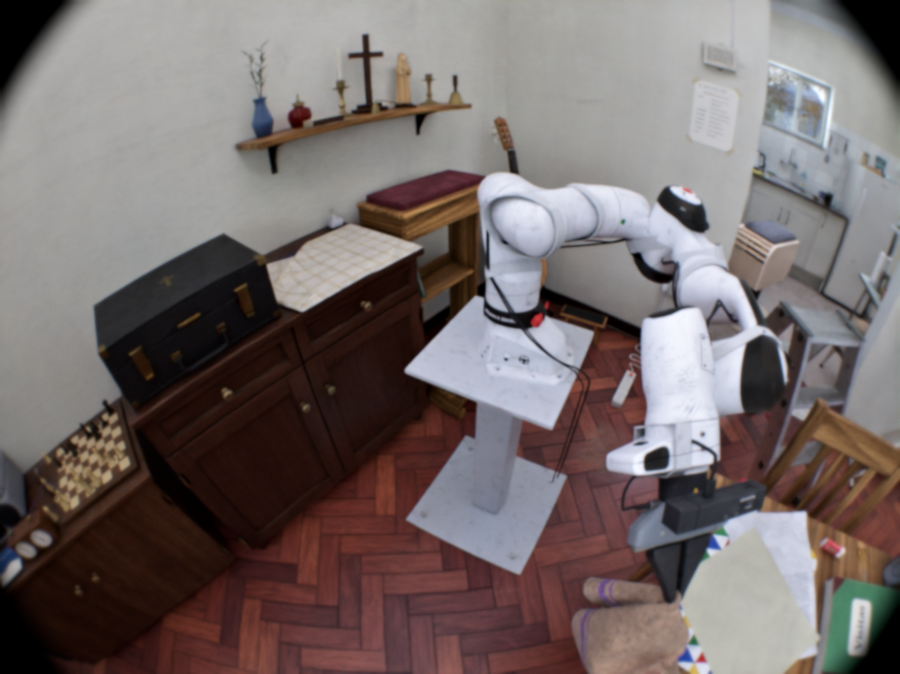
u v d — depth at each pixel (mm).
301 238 1273
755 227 1844
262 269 796
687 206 593
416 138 1498
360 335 1119
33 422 630
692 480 329
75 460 675
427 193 1333
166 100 689
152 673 653
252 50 804
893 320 900
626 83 1376
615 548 1158
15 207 439
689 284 546
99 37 415
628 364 1911
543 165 1922
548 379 800
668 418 346
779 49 1956
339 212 1376
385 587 1086
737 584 403
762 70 908
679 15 1002
